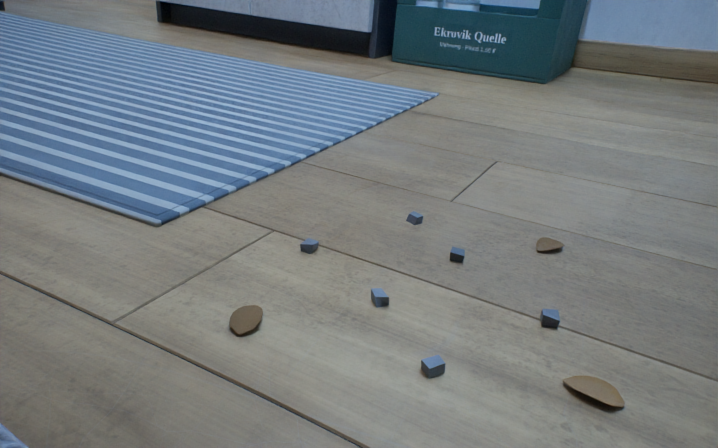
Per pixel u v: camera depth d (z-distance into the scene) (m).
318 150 0.587
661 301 0.362
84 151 0.528
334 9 1.166
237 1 1.278
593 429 0.257
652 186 0.560
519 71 1.042
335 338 0.301
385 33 1.193
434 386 0.273
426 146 0.636
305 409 0.254
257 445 0.234
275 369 0.276
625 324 0.335
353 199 0.480
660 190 0.551
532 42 1.016
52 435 0.234
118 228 0.401
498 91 0.948
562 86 1.022
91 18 1.391
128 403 0.251
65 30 1.162
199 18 1.411
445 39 1.089
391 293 0.346
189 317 0.310
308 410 0.253
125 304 0.318
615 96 0.963
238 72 0.924
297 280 0.353
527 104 0.869
